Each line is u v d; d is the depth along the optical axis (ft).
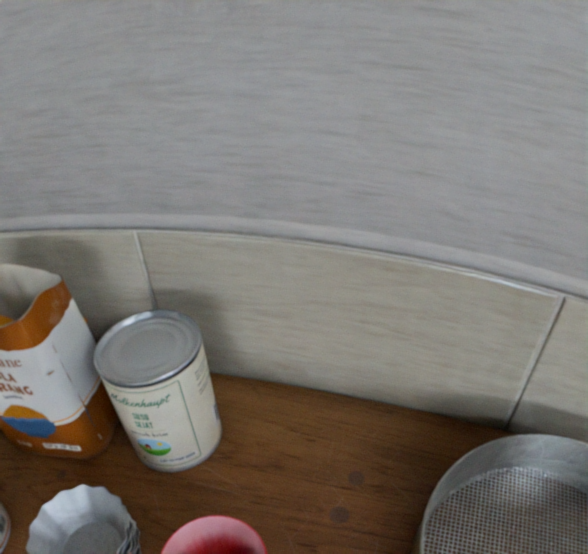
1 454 1.322
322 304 1.149
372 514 1.234
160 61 0.691
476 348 1.148
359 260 1.016
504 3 0.506
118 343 1.066
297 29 0.615
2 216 1.059
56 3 0.577
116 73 0.715
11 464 1.306
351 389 1.387
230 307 1.217
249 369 1.409
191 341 1.063
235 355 1.370
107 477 1.282
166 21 0.618
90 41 0.653
